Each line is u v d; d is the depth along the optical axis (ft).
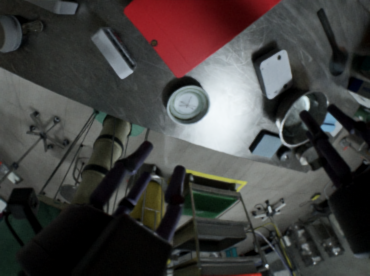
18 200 0.349
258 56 0.942
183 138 1.264
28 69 1.281
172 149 4.717
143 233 0.181
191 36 0.723
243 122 1.128
